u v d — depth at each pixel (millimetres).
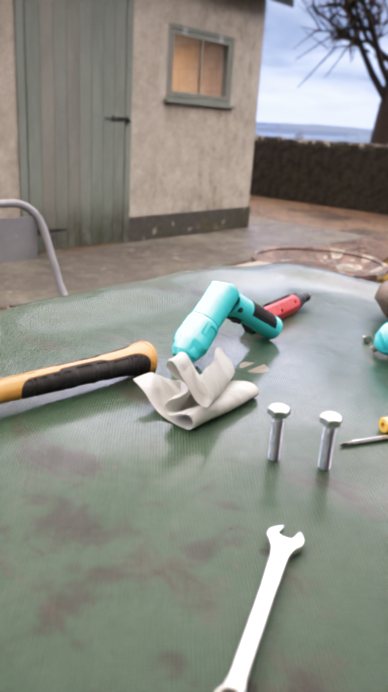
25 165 4449
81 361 658
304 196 9242
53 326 859
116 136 5002
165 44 5151
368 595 395
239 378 727
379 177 8415
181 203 5812
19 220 1692
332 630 366
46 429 580
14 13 4092
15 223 1686
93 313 918
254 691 322
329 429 523
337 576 411
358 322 973
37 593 381
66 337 824
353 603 388
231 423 613
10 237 1687
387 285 969
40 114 4431
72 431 579
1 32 4070
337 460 557
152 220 5567
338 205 8907
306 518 471
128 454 545
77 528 443
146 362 695
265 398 676
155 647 347
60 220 4807
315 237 6302
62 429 582
